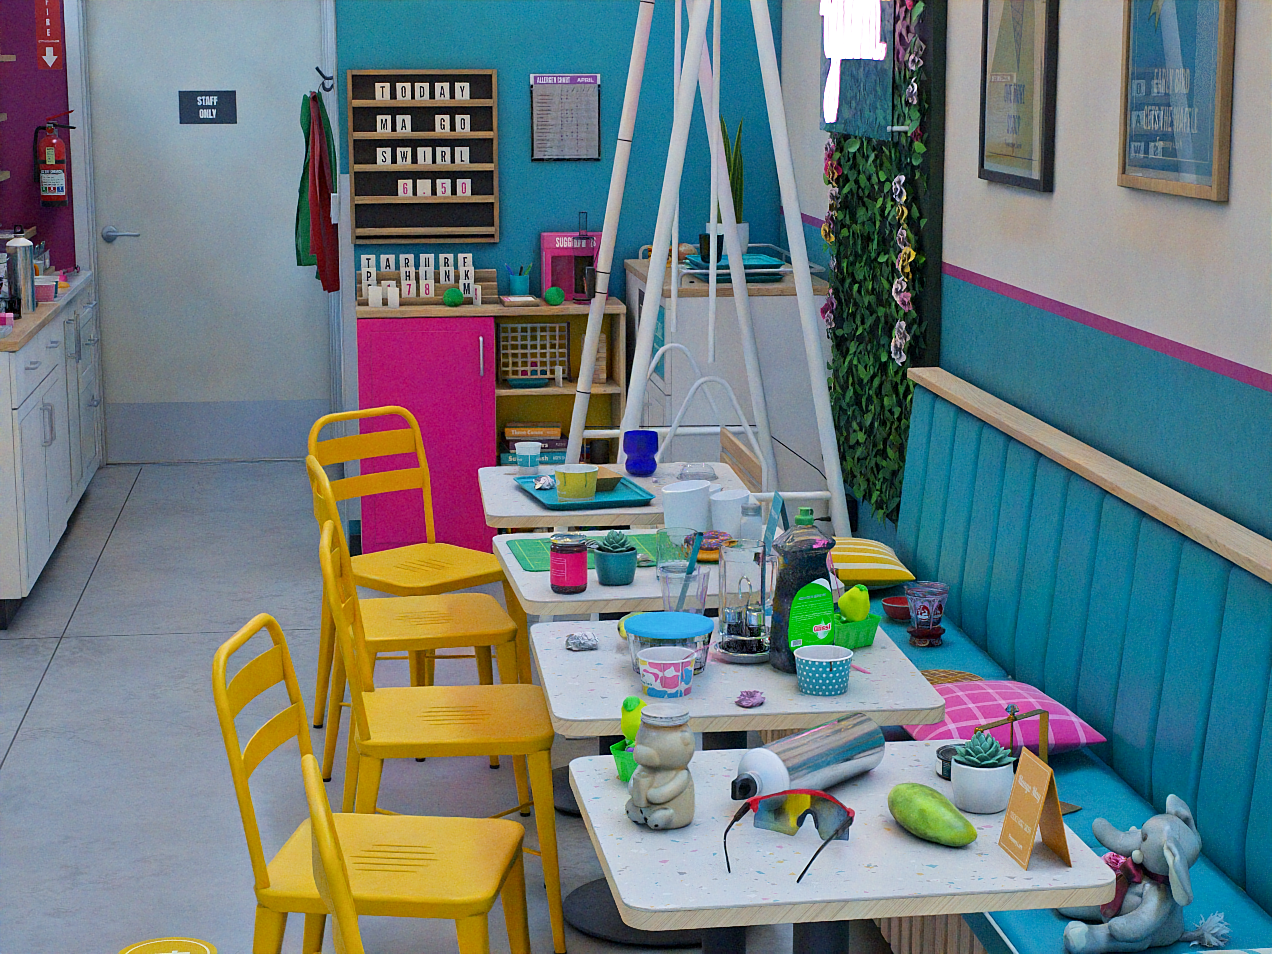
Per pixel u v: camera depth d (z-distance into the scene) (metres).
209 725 6.157
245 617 7.333
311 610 7.424
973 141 5.604
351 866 3.809
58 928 4.732
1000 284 5.404
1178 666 3.996
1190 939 3.460
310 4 9.803
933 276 5.930
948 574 5.450
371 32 7.810
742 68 7.990
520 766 5.397
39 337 7.606
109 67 9.745
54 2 9.597
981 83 5.439
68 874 5.043
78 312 8.829
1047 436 4.845
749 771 3.111
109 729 6.123
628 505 5.220
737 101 8.008
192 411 10.045
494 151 7.904
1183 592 3.999
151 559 8.176
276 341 10.038
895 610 5.382
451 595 5.676
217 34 9.777
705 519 4.772
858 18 6.249
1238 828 3.703
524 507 5.213
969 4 5.610
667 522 4.768
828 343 7.157
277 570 7.998
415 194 7.914
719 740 3.878
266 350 10.040
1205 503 4.147
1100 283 4.691
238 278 9.970
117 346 9.956
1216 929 3.443
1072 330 4.879
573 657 3.920
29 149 9.690
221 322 9.994
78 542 8.463
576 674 3.813
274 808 5.480
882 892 2.822
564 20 7.884
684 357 7.107
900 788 3.043
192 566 8.063
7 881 5.001
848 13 6.375
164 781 5.685
